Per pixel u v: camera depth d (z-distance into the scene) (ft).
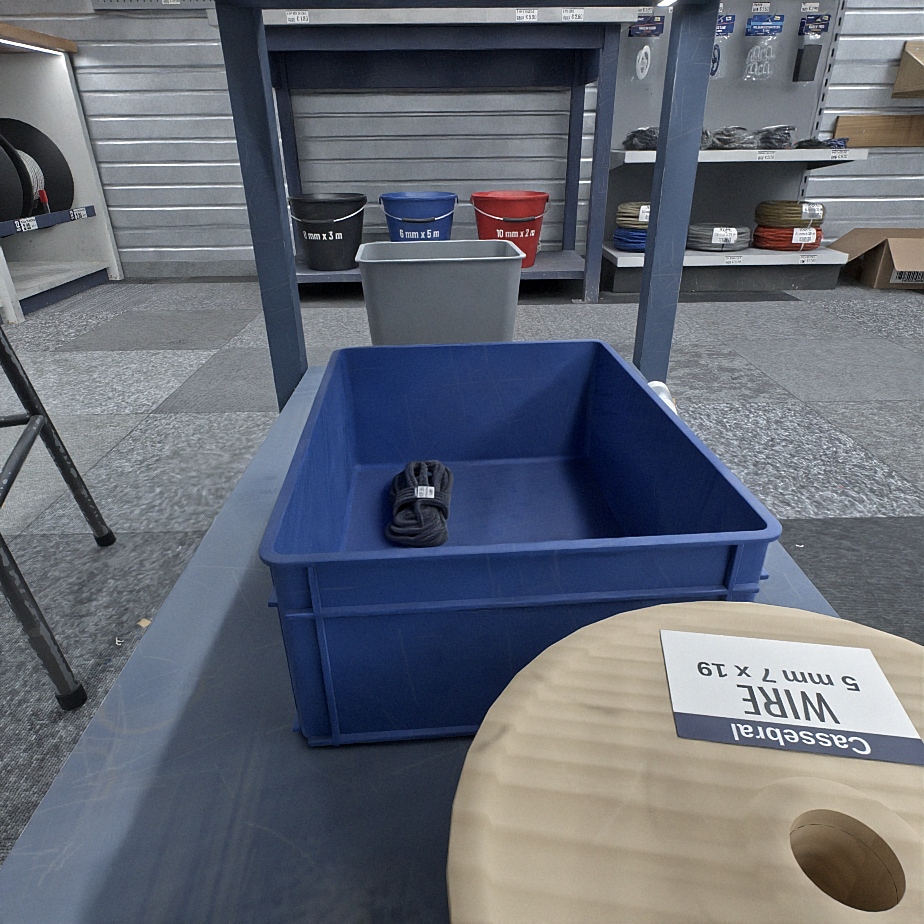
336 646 1.234
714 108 8.479
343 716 1.322
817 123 8.657
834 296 7.968
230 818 1.215
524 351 2.309
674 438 1.652
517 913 0.613
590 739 0.790
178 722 1.417
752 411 4.678
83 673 2.434
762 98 8.438
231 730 1.396
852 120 8.735
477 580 1.186
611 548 1.156
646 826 0.689
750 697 0.844
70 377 5.500
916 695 0.847
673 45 2.908
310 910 1.068
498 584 1.195
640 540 1.166
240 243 9.354
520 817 0.700
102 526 3.155
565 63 8.148
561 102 8.619
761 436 4.289
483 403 2.390
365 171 8.952
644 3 2.748
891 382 5.195
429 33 6.481
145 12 8.054
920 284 8.264
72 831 1.195
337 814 1.220
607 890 0.631
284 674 1.541
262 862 1.140
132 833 1.190
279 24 6.298
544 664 0.894
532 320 7.064
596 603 1.234
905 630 2.602
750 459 3.986
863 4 8.193
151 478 3.838
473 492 2.297
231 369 5.651
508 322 3.964
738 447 4.141
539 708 0.833
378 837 1.179
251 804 1.240
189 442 4.291
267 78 2.941
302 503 1.449
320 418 1.752
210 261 9.457
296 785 1.276
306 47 6.512
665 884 0.636
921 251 7.948
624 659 0.910
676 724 0.807
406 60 8.093
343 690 1.288
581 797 0.720
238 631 1.677
